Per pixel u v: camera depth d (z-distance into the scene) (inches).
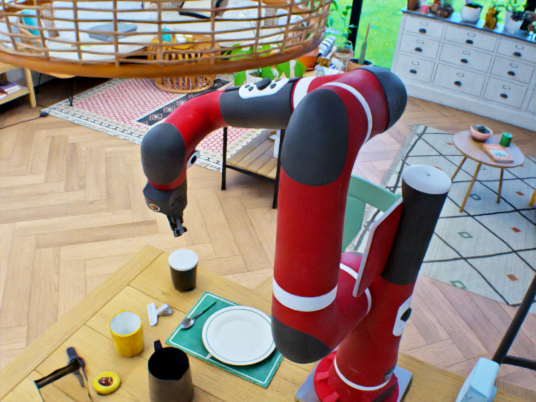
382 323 35.61
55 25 172.79
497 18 163.08
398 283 33.17
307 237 25.81
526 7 171.71
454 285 98.75
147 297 51.43
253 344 46.72
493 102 178.90
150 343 46.27
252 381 43.33
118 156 133.54
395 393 42.16
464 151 115.61
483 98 180.11
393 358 38.00
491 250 109.64
